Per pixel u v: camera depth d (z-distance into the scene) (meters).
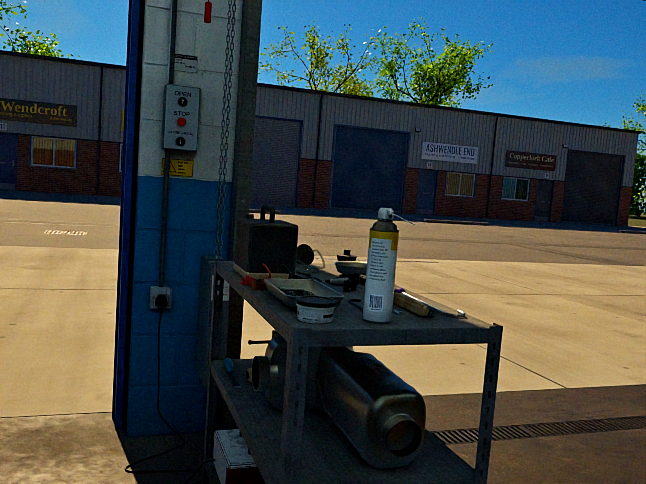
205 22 2.323
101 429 2.708
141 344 2.620
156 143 2.546
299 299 1.331
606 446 2.934
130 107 2.598
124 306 2.684
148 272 2.595
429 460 1.514
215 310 2.197
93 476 2.292
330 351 1.714
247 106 2.545
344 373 1.584
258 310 1.538
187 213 2.620
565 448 2.874
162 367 2.661
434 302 1.668
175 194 2.594
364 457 1.436
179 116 2.493
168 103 2.473
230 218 2.669
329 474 1.403
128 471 2.344
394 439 1.429
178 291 2.646
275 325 1.380
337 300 1.434
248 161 2.572
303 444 1.553
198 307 2.682
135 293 2.588
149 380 2.649
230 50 2.600
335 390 1.608
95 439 2.604
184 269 2.643
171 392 2.686
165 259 2.612
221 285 2.194
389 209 1.351
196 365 2.680
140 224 2.562
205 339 2.470
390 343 1.318
